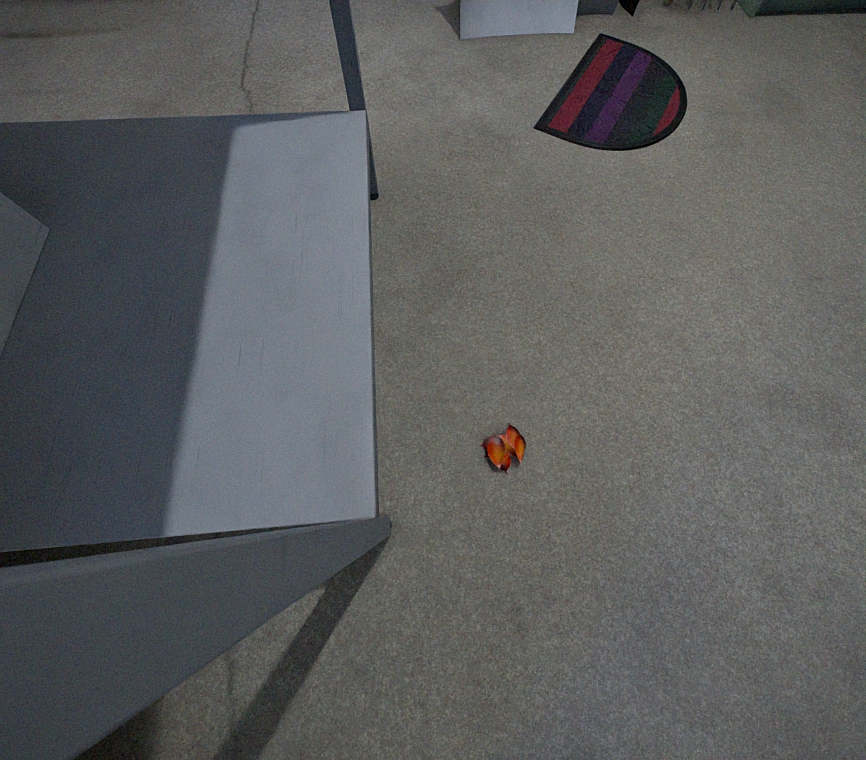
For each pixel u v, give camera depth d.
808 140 1.075
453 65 1.173
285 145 0.696
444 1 1.311
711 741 0.559
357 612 0.612
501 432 0.731
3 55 1.143
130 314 0.554
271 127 0.714
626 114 1.092
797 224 0.952
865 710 0.577
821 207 0.976
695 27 1.282
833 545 0.666
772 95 1.150
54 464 0.470
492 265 0.883
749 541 0.666
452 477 0.697
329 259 0.600
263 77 1.130
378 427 0.729
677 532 0.669
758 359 0.804
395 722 0.560
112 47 1.170
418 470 0.700
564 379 0.776
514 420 0.741
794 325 0.838
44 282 0.572
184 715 0.558
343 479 0.471
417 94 1.115
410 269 0.874
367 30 1.234
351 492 0.465
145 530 0.444
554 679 0.584
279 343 0.541
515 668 0.588
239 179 0.661
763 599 0.632
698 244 0.920
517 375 0.777
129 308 0.558
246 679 0.575
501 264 0.885
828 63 1.219
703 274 0.886
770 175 1.017
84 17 1.228
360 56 1.180
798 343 0.821
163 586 0.088
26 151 0.676
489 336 0.811
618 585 0.635
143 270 0.584
